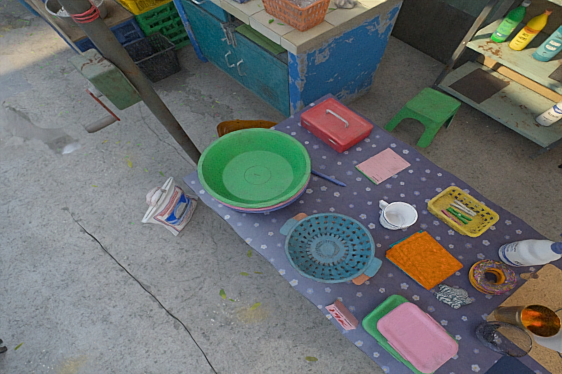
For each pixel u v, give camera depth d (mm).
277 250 933
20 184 1889
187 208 1659
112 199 1832
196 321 1536
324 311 858
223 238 1714
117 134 2033
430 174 1030
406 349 696
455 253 917
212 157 938
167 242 1712
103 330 1528
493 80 1950
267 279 1614
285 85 1645
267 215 982
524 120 1817
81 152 1978
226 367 1448
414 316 726
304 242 908
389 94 2122
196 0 1640
